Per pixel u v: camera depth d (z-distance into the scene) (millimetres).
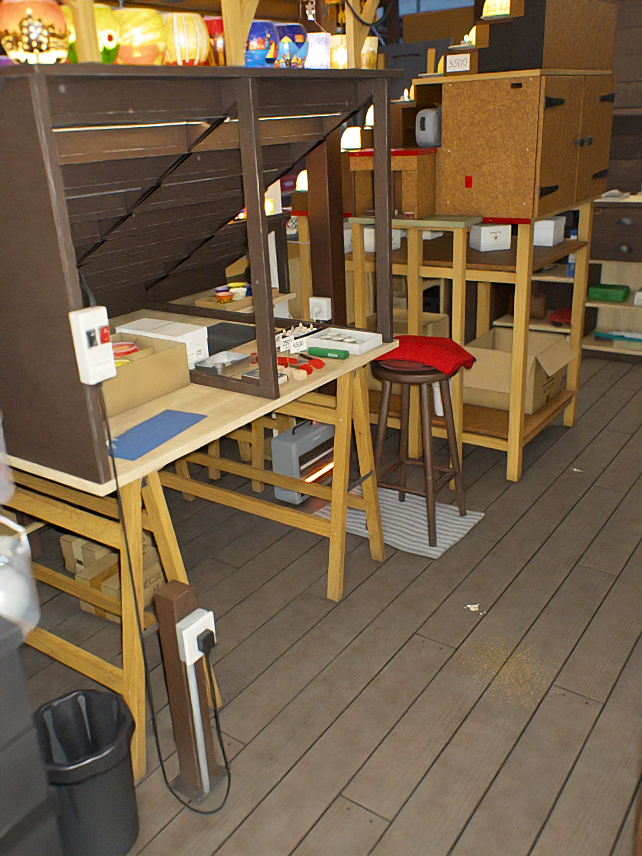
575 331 3516
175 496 3202
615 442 3491
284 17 4525
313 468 3092
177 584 1652
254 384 1943
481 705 2008
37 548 2788
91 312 1383
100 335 1408
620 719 1943
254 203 1749
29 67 1229
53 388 1496
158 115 1599
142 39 1422
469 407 3485
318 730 1954
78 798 1534
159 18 1443
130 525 1676
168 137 1786
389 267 2249
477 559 2649
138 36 1419
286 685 2113
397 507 3006
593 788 1755
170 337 2127
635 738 1885
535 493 3074
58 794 1528
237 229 2731
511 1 2548
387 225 2202
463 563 2630
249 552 2763
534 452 3432
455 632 2289
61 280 1370
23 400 1571
